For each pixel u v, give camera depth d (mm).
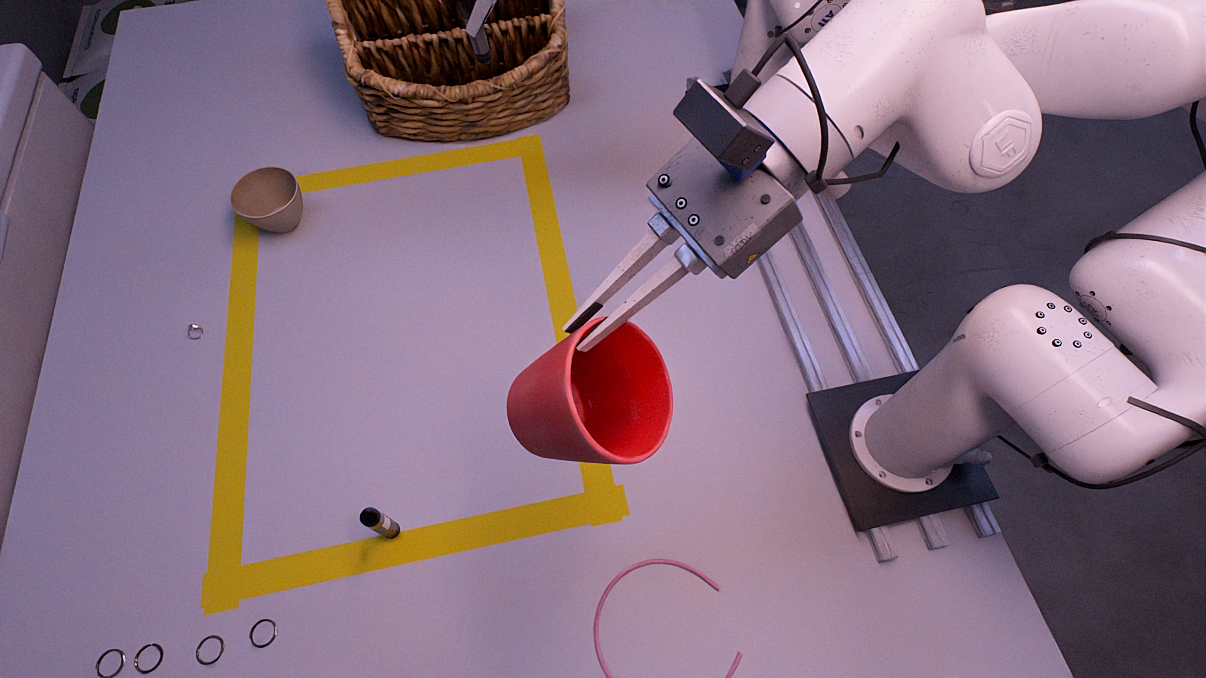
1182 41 393
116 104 1113
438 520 769
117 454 812
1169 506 1591
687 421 826
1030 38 452
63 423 833
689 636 707
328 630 713
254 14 1226
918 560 743
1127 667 1424
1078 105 457
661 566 742
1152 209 525
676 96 1110
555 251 956
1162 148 2155
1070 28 435
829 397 812
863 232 2000
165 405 844
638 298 431
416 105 981
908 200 2059
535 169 1033
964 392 577
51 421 834
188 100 1116
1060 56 446
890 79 359
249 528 767
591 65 1149
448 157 1047
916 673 688
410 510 775
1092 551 1542
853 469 768
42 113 1186
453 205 999
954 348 563
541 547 754
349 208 998
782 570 739
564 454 448
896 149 421
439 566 744
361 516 686
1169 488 1612
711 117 328
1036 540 1555
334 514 774
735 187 395
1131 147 2159
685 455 805
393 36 1018
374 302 916
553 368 428
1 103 1093
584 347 451
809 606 720
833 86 362
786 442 812
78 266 951
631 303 434
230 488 790
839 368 860
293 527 767
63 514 777
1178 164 2121
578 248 958
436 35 962
